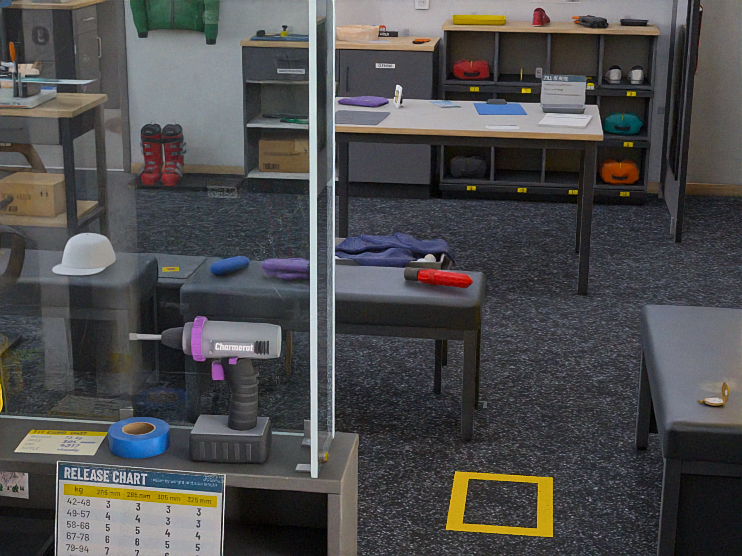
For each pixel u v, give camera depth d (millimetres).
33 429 1800
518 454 4304
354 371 5016
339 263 4730
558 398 4775
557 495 4019
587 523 3846
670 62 7584
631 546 3715
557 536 3768
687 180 7909
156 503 1637
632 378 4975
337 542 1682
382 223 7184
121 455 1715
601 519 3871
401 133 5843
